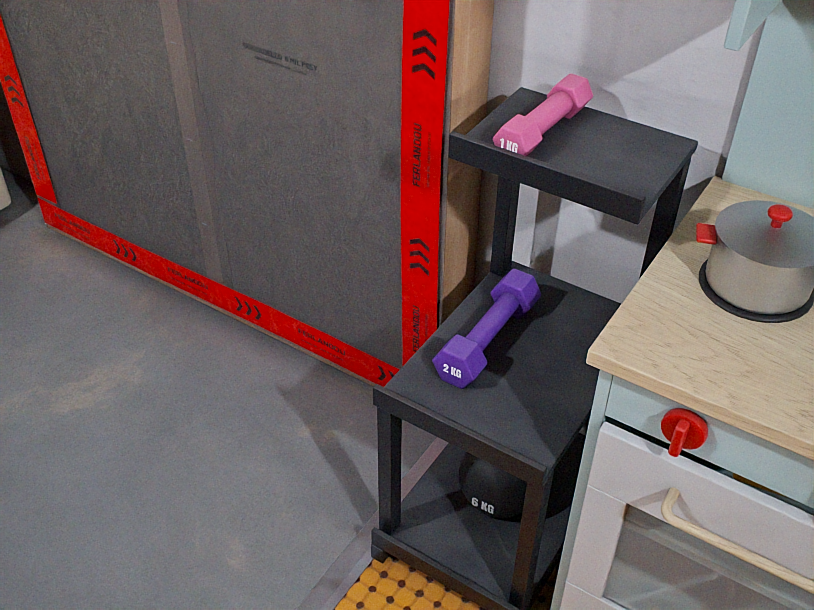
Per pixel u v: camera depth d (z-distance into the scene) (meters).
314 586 1.240
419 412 1.031
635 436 0.878
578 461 1.341
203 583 1.243
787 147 0.979
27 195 1.930
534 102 1.066
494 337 1.145
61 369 1.546
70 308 1.662
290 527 1.311
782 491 0.819
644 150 0.989
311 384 1.522
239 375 1.537
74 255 1.778
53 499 1.346
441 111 1.100
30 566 1.261
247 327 1.626
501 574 1.200
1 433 1.440
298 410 1.478
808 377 0.810
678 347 0.838
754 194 1.022
